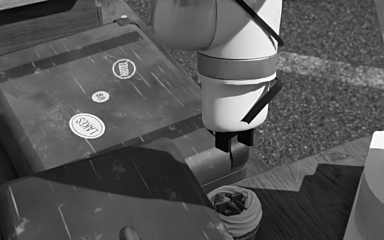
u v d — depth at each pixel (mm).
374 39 2335
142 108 1113
